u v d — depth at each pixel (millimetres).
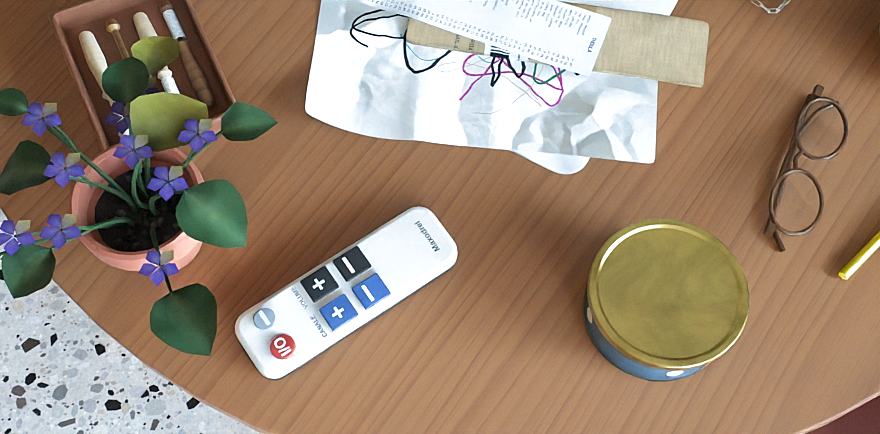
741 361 747
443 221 788
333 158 808
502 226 786
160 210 734
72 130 817
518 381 742
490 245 781
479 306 763
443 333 755
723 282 718
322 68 836
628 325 707
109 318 760
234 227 661
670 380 740
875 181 799
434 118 817
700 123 818
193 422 1483
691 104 824
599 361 747
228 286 769
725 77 833
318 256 778
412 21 847
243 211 660
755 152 809
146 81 705
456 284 769
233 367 746
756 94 827
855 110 822
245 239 664
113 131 812
